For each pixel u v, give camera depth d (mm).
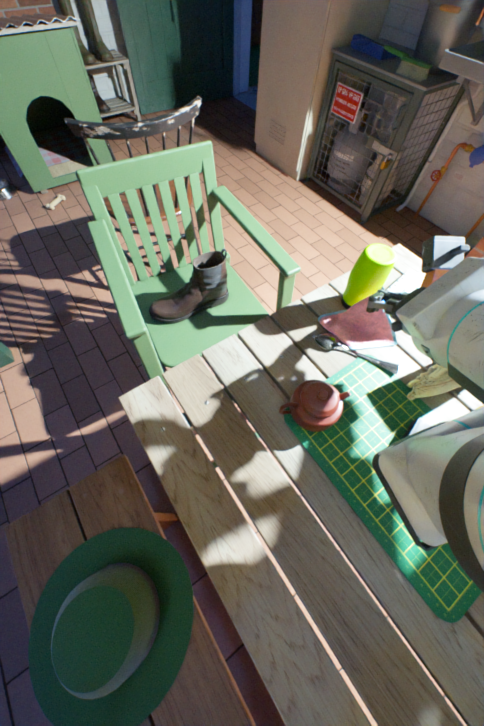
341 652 360
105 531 664
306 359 573
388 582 396
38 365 1379
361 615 378
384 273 539
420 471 239
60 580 613
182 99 2811
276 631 368
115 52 2385
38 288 1623
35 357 1400
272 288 1671
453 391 546
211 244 1849
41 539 653
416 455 260
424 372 565
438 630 373
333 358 576
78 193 2089
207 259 944
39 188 2027
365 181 1994
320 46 1606
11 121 1713
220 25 2549
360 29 1663
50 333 1473
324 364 568
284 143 2137
